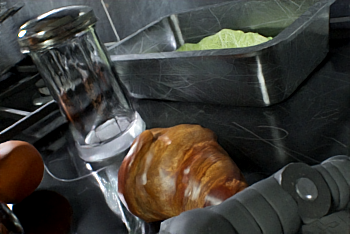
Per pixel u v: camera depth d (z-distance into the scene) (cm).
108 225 26.4
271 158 26.5
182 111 38.7
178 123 36.6
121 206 27.9
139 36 49.5
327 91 31.9
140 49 49.5
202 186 20.6
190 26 51.1
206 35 49.8
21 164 31.5
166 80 39.4
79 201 30.5
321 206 10.4
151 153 23.1
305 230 20.1
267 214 9.6
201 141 23.2
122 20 66.6
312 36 33.7
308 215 10.1
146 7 60.4
